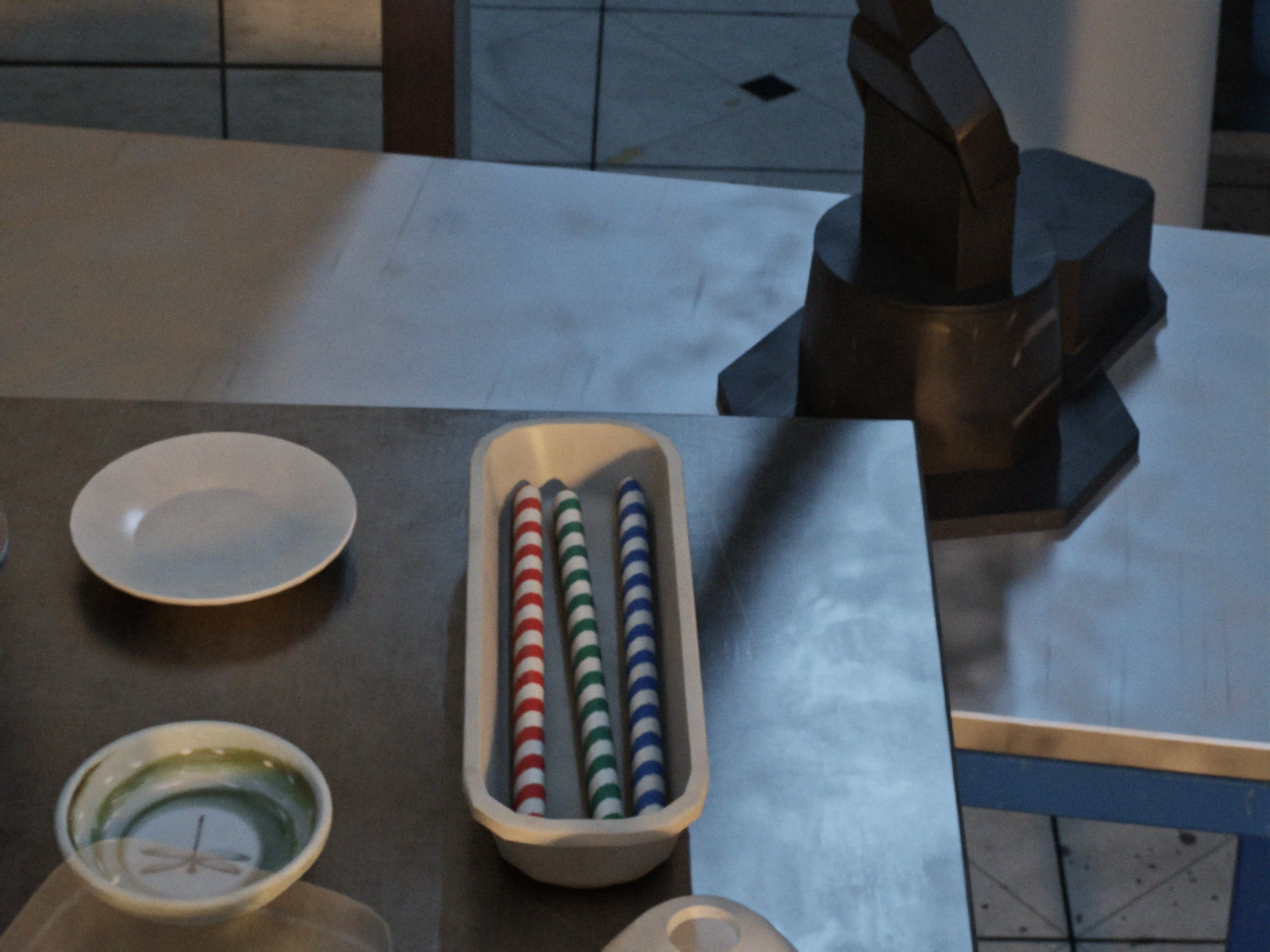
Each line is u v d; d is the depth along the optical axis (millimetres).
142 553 1184
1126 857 2637
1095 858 2635
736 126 3843
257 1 1917
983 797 1359
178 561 1180
